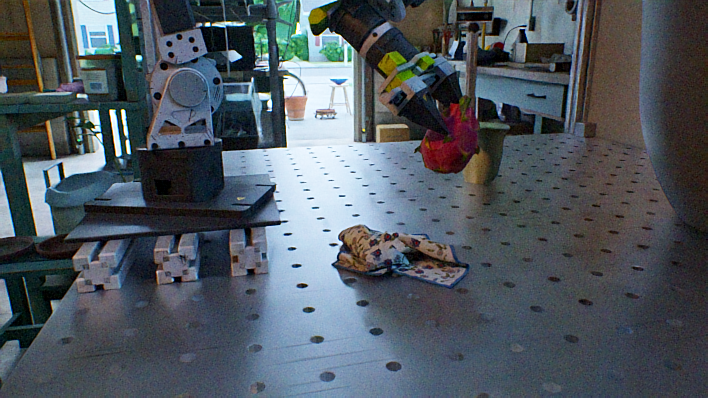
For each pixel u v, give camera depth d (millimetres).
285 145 3118
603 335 424
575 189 847
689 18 546
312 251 603
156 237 652
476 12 1175
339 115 7499
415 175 948
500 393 355
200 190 609
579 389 358
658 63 605
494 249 604
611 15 1230
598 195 813
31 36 4498
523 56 2647
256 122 2345
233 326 443
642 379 368
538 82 2196
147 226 559
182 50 573
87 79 1669
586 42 1280
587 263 563
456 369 382
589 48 1293
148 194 614
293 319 454
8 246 1614
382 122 5373
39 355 404
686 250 595
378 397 352
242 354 403
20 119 1788
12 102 1645
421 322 447
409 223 694
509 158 1081
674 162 612
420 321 448
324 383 367
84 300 492
